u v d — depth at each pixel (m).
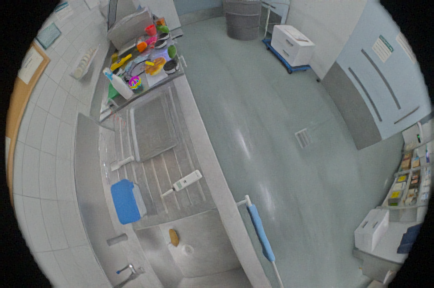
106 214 0.490
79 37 0.356
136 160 0.558
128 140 0.610
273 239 1.182
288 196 1.290
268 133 1.478
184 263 0.641
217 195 0.517
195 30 2.167
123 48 0.801
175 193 0.533
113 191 0.454
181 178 0.544
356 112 1.135
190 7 1.838
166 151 0.581
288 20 1.456
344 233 1.047
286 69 1.711
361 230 0.897
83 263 0.192
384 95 0.579
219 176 0.535
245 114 1.554
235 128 1.519
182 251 0.665
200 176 0.524
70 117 0.408
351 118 1.265
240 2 1.179
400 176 0.805
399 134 1.203
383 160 1.184
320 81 1.633
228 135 1.504
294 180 1.326
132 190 0.465
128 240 0.478
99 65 0.703
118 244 0.456
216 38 2.008
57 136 0.303
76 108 0.461
